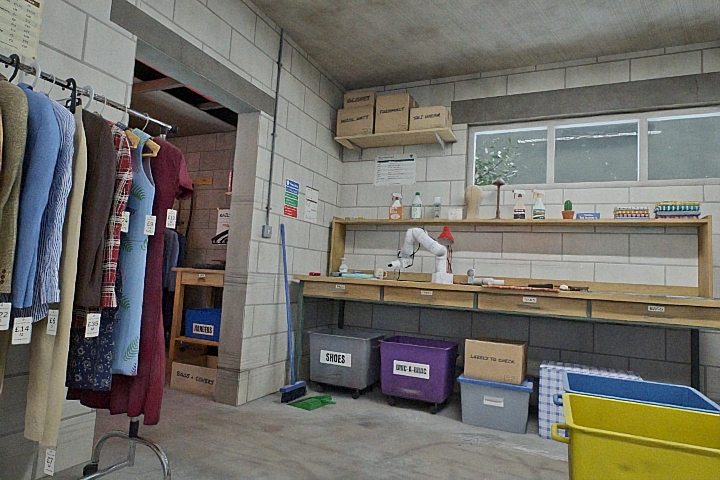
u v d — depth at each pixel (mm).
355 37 3364
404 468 2125
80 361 1509
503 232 3598
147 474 1915
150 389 1592
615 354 3188
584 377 1646
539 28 3108
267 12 3105
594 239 3320
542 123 3621
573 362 3292
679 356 3032
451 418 2943
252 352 3066
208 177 4979
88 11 1968
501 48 3401
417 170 3958
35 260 1236
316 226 3843
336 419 2787
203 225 4934
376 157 4136
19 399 1742
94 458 1855
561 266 3393
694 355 2935
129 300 1581
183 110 4329
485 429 2761
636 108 3295
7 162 1153
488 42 3327
